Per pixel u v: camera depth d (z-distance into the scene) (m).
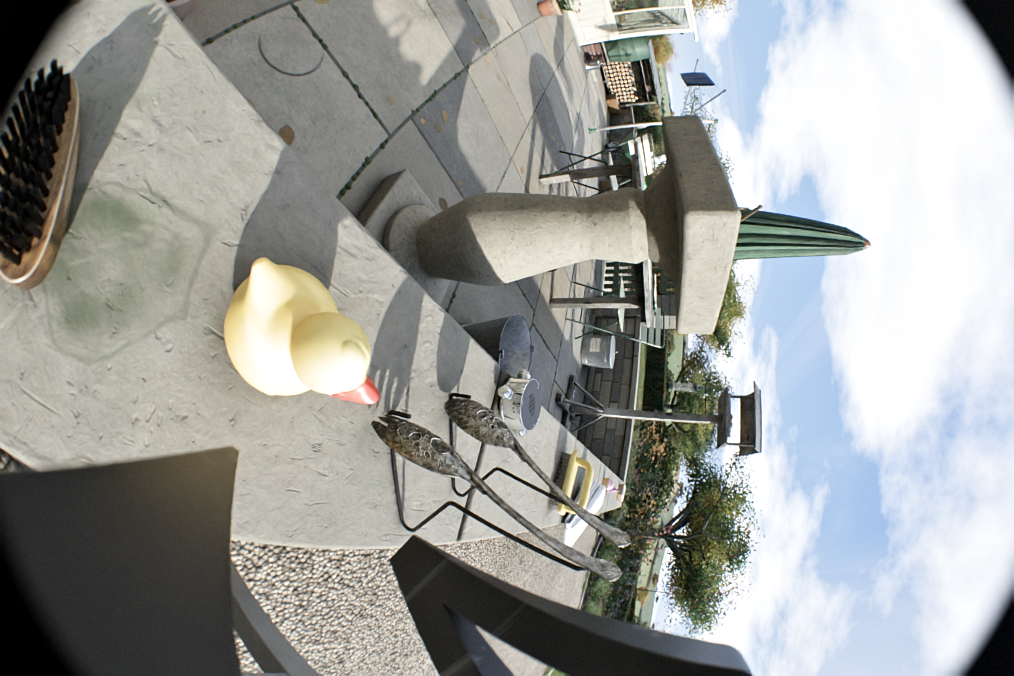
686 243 0.420
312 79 0.550
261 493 0.145
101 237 0.054
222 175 0.115
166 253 0.093
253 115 0.121
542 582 2.122
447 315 0.330
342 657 0.519
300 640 0.430
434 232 0.733
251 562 0.398
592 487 0.903
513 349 1.341
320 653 0.464
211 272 0.121
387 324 0.254
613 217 0.568
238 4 0.254
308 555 0.532
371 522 0.228
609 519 4.963
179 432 0.101
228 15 0.251
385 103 0.803
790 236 1.341
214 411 0.123
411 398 0.282
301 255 0.177
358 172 0.765
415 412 0.286
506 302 1.644
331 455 0.200
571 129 2.850
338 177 0.710
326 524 0.187
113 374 0.067
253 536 0.132
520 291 1.796
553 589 2.456
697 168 0.404
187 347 0.109
